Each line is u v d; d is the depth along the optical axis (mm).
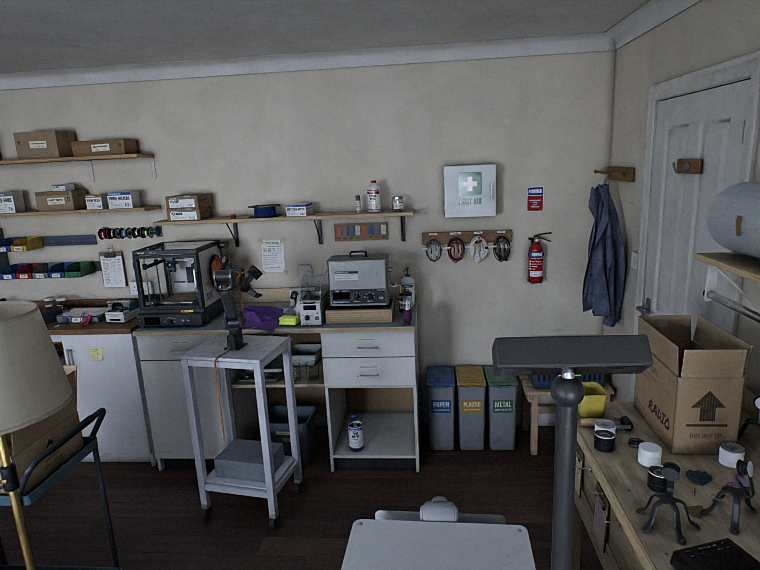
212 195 3463
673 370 1551
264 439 2599
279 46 2946
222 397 3126
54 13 2152
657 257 2583
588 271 3083
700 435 1558
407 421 3540
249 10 2240
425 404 3675
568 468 471
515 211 3325
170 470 3298
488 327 3511
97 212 3336
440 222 3380
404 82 3205
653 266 2623
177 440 3218
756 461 1525
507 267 3410
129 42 2691
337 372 3028
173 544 2644
